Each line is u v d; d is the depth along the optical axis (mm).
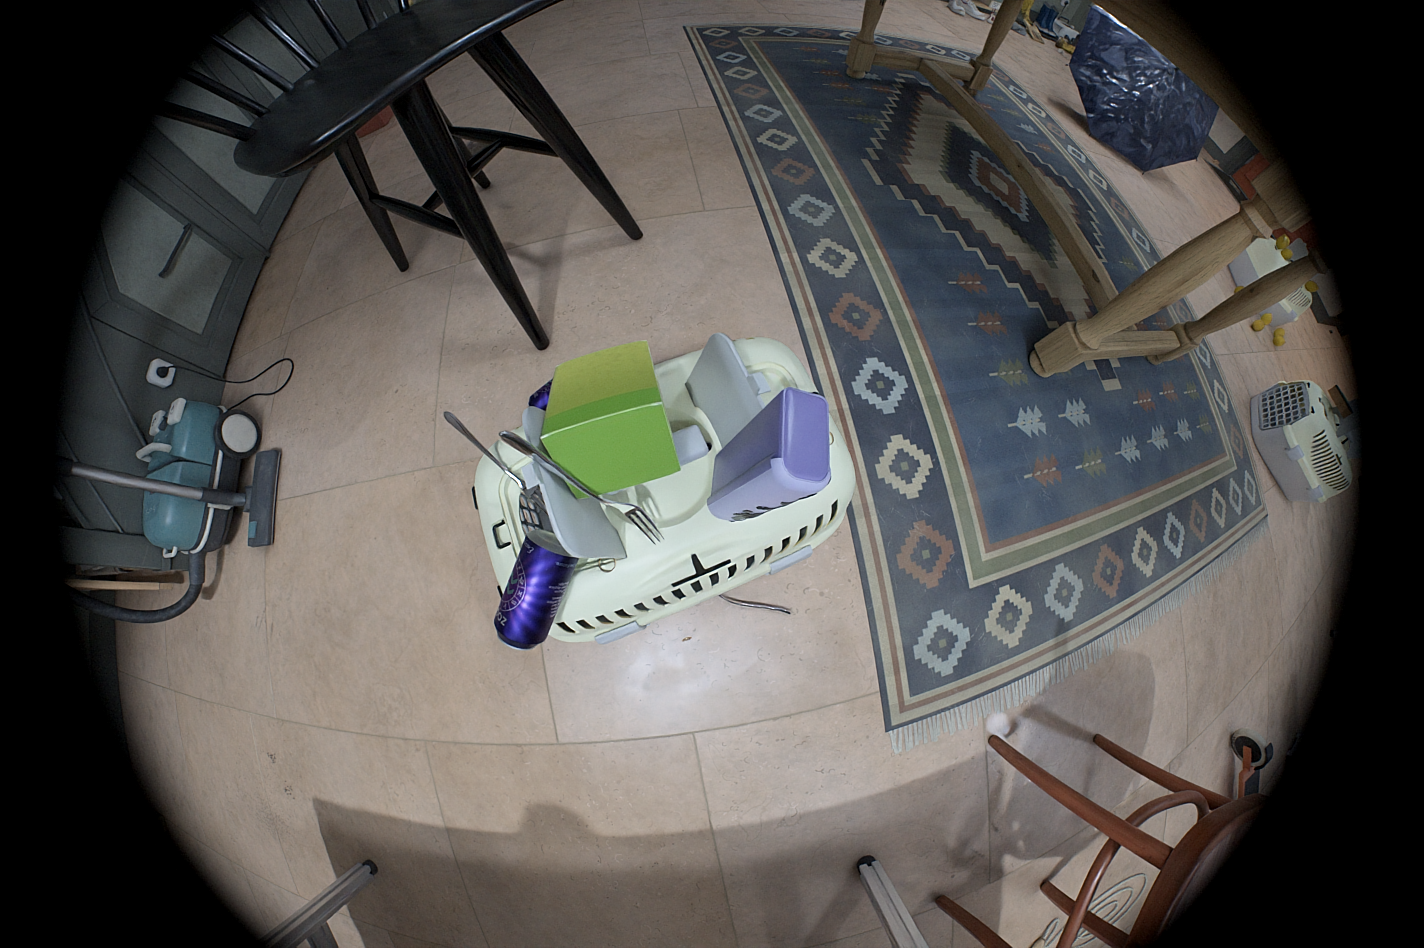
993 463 698
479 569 659
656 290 808
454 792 542
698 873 511
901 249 839
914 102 1058
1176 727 514
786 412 241
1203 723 502
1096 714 553
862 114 1012
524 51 1234
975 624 618
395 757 554
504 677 609
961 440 711
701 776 566
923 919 455
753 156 930
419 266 857
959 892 468
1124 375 758
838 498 411
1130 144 1016
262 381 786
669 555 378
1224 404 742
